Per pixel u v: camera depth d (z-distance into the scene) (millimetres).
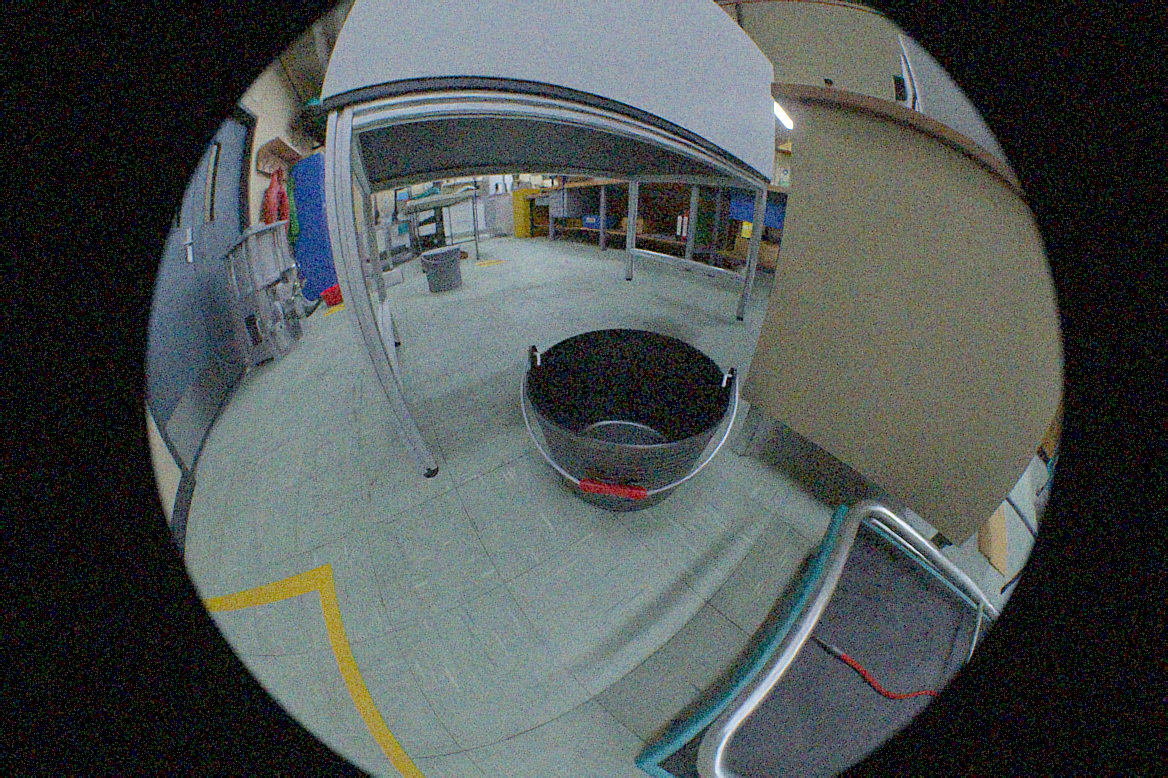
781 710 98
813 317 361
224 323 544
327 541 317
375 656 178
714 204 2309
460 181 4795
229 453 336
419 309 1378
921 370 227
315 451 495
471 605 311
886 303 253
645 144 654
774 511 461
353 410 654
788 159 4066
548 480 535
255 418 522
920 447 241
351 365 871
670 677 232
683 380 566
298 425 557
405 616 262
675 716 175
